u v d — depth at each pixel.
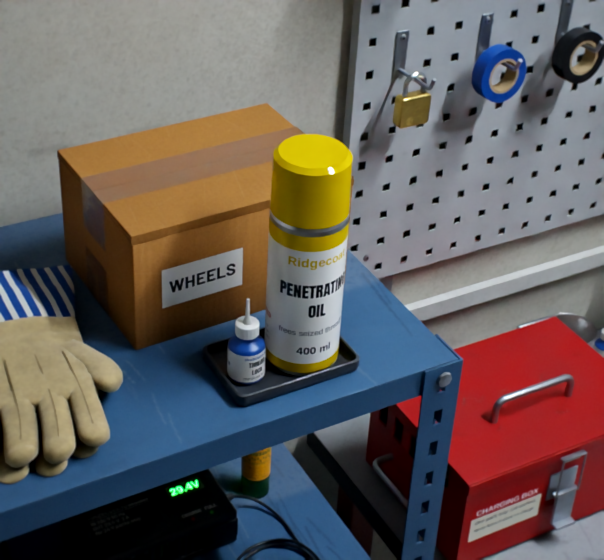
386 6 1.325
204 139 1.155
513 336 1.586
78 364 1.026
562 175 1.612
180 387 1.046
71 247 1.166
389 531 1.499
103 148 1.131
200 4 1.233
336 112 1.392
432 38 1.380
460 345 1.727
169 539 1.313
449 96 1.439
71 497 0.950
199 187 1.084
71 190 1.119
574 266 1.729
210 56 1.270
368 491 1.548
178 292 1.073
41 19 1.158
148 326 1.076
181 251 1.051
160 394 1.037
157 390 1.041
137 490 0.982
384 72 1.371
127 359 1.073
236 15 1.260
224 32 1.263
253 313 1.136
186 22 1.236
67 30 1.177
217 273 1.086
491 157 1.556
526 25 1.440
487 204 1.571
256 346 1.031
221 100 1.306
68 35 1.180
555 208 1.641
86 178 1.086
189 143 1.147
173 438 0.994
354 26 1.329
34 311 1.080
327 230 0.976
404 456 1.486
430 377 1.086
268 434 1.025
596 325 1.861
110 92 1.235
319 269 0.995
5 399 0.987
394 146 1.438
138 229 1.024
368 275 1.196
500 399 1.433
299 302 1.012
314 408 1.036
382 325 1.131
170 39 1.237
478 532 1.426
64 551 1.354
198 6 1.233
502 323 1.747
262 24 1.281
